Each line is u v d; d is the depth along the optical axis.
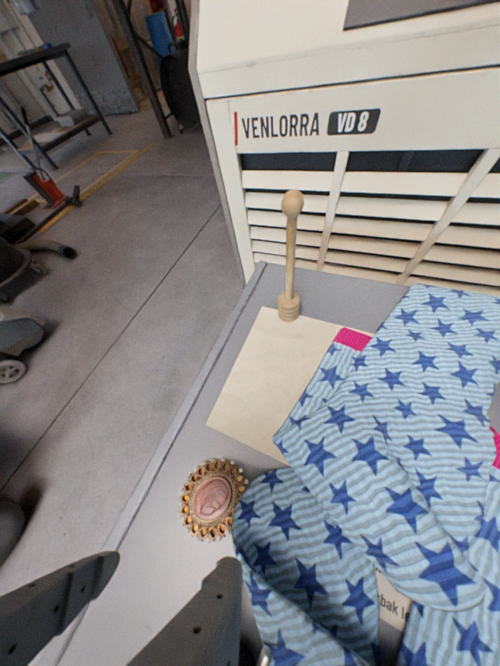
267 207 0.313
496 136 0.179
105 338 1.095
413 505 0.092
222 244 1.347
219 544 0.124
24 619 0.051
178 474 0.145
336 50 0.172
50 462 0.816
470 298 0.172
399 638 0.098
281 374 0.169
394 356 0.154
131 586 0.120
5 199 2.380
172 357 0.973
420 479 0.117
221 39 0.198
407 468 0.119
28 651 0.052
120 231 1.627
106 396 0.923
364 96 0.187
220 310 1.072
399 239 0.300
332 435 0.123
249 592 0.100
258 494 0.128
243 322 0.202
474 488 0.112
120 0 1.787
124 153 2.558
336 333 0.180
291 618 0.089
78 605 0.063
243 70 0.201
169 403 0.863
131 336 1.075
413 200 0.246
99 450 0.810
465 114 0.175
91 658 0.109
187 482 0.142
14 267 1.321
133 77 3.896
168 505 0.137
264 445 0.146
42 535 0.698
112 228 1.670
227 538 0.125
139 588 0.119
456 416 0.127
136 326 1.104
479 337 0.152
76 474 0.779
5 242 1.309
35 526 0.715
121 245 1.523
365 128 0.203
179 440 0.157
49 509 0.734
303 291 0.210
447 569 0.079
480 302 0.168
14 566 0.668
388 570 0.092
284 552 0.115
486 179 0.208
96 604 0.119
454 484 0.115
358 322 0.183
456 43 0.151
